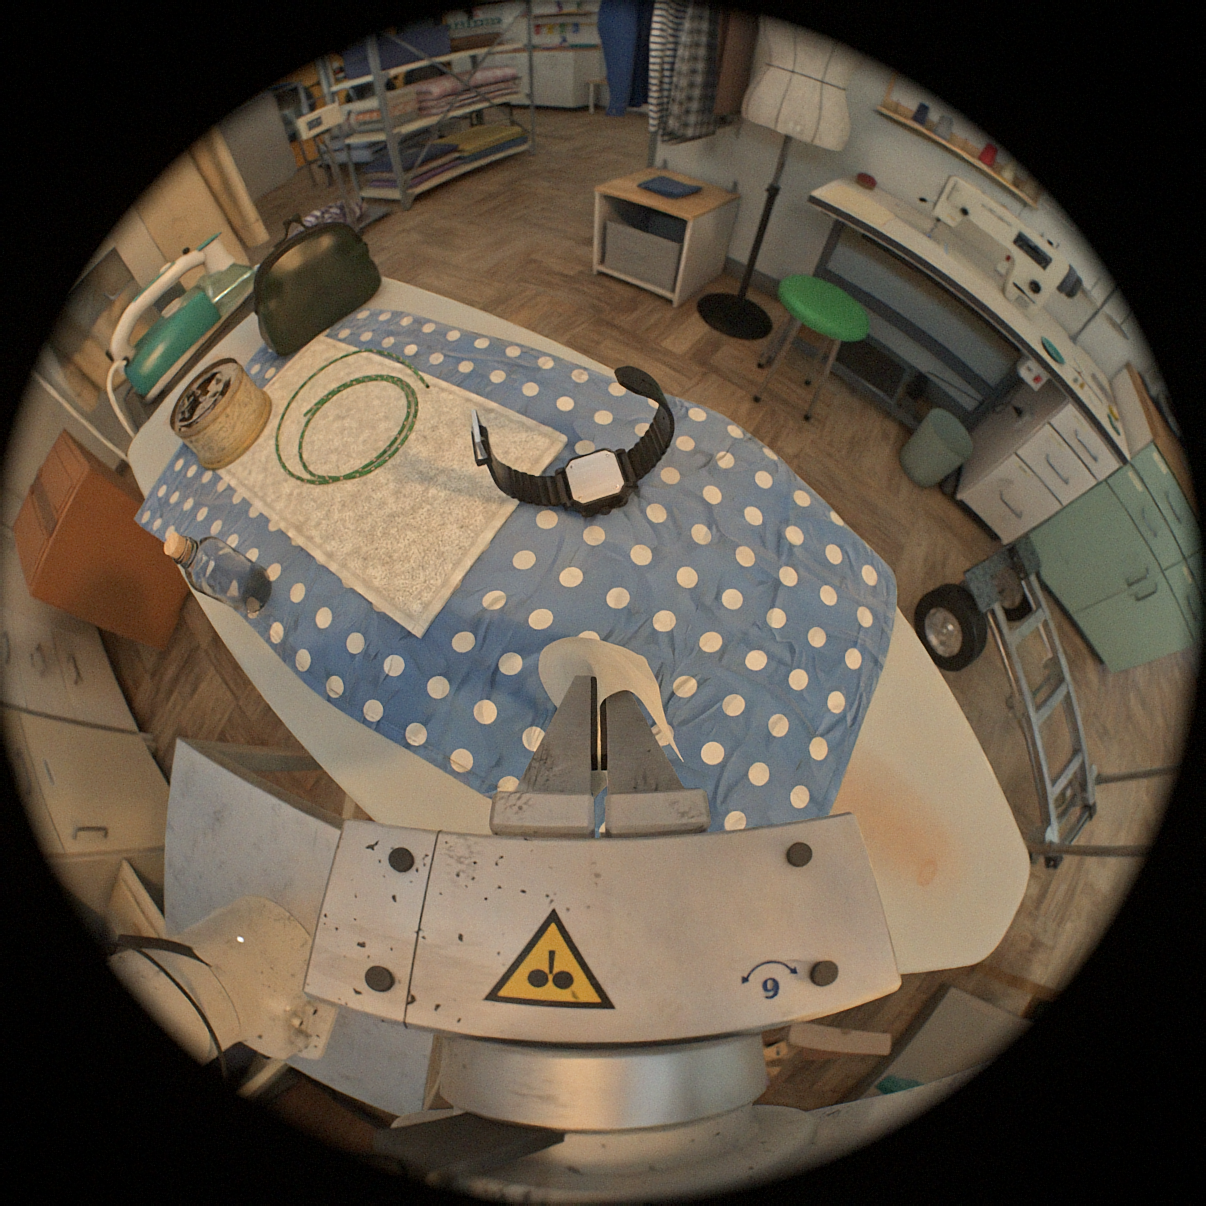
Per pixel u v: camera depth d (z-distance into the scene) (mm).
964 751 272
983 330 1068
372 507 314
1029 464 933
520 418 340
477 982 65
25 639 565
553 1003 62
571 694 148
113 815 583
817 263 1265
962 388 1338
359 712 273
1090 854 530
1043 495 955
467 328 382
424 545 305
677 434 344
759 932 73
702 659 291
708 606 302
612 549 312
